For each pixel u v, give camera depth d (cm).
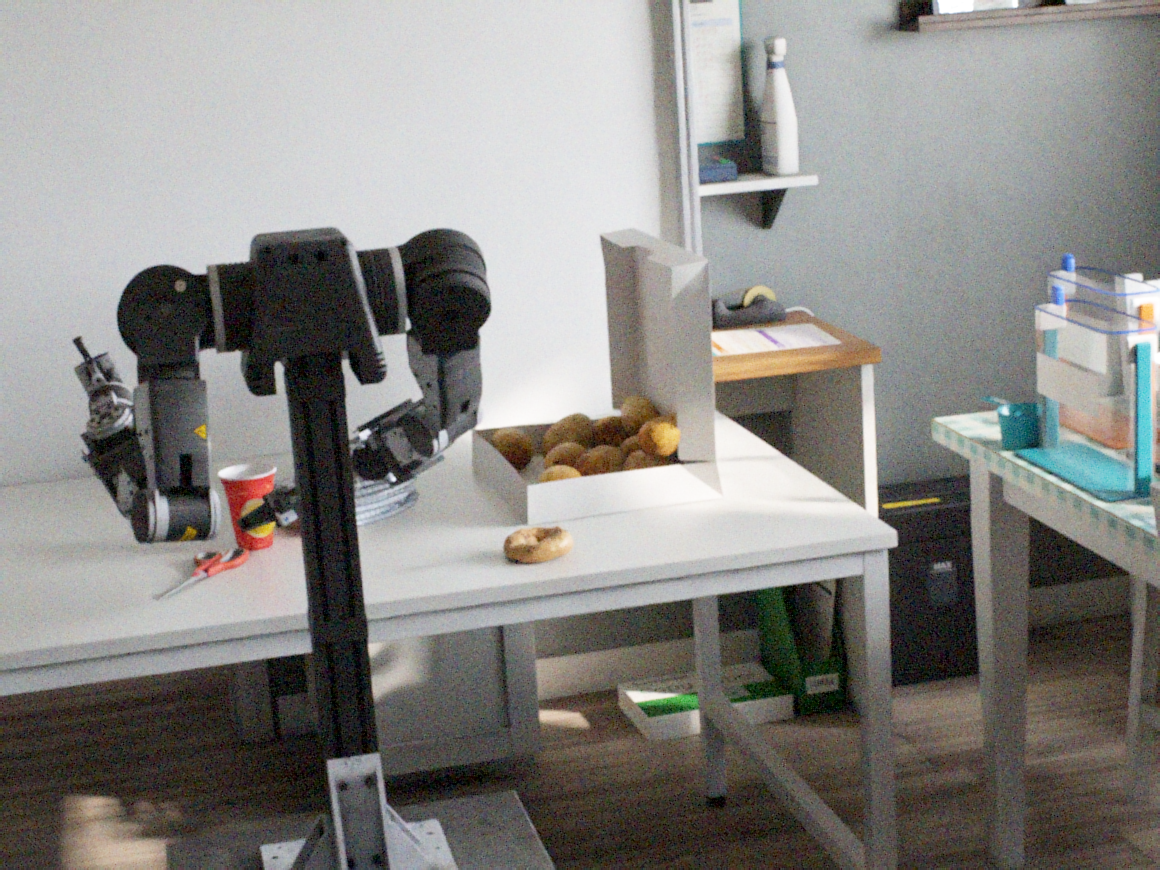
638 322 334.5
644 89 350.8
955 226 436.3
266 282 224.5
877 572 284.8
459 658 384.6
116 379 251.8
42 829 387.4
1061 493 292.6
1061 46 433.3
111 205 333.8
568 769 398.9
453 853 254.4
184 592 276.8
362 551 290.0
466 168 346.3
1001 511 330.4
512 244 351.0
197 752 419.6
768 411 430.4
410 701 384.2
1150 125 441.8
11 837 384.7
